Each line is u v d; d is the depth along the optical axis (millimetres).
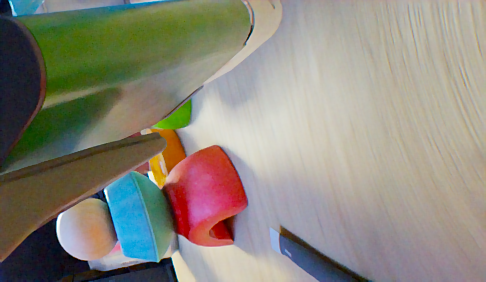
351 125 133
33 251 6874
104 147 56
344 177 144
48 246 8693
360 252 148
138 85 53
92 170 53
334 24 130
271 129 186
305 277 193
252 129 206
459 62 104
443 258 122
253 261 257
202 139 295
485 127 103
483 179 107
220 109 243
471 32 102
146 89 57
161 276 7156
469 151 107
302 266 178
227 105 231
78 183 51
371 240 141
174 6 53
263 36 72
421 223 122
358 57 124
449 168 111
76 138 59
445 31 105
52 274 8241
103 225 269
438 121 110
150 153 60
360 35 122
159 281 7161
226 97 229
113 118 61
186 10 54
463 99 105
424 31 108
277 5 71
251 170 221
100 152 55
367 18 120
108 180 54
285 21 154
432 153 113
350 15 124
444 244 120
